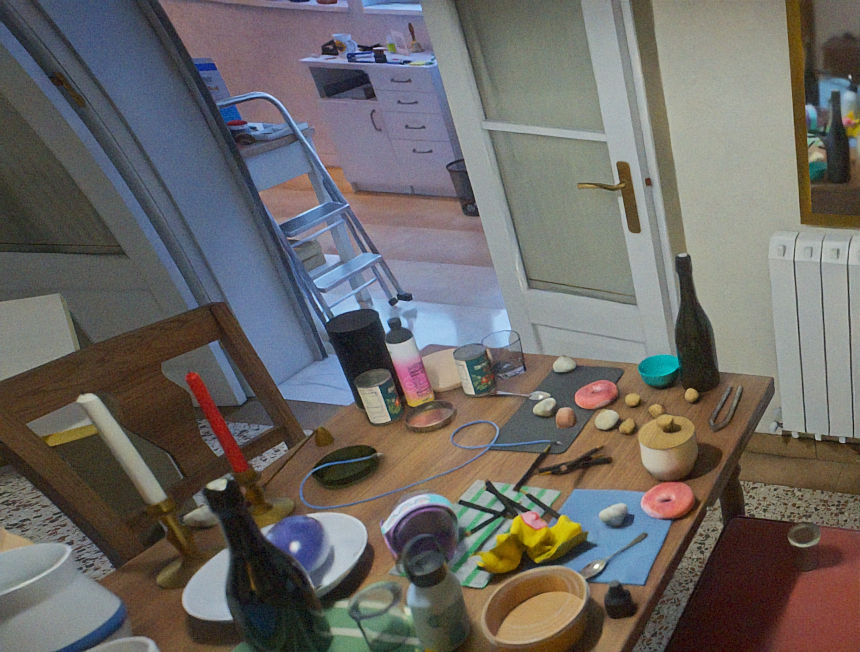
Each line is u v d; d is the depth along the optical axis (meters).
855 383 2.576
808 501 2.701
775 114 2.309
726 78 2.291
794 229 2.471
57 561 1.293
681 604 2.355
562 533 1.472
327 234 4.746
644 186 2.338
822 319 2.487
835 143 2.287
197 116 3.048
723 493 1.990
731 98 2.315
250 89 5.608
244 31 5.406
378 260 3.812
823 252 2.392
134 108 2.885
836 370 2.568
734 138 2.371
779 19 2.182
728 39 2.237
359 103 4.985
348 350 1.791
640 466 1.671
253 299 3.276
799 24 2.151
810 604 1.741
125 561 1.857
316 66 4.950
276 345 3.384
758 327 2.673
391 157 5.123
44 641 1.257
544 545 1.464
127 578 1.480
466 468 1.685
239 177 3.172
